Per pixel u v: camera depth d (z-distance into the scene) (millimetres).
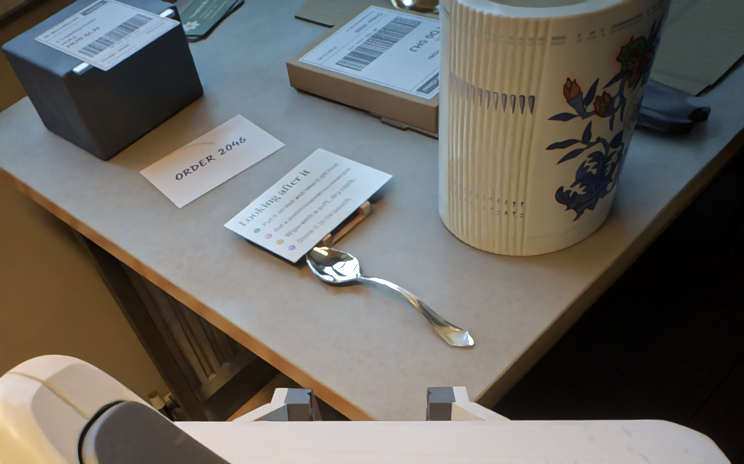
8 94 736
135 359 1098
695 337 1238
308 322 401
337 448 182
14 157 581
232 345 1125
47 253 877
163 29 491
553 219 372
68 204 523
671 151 423
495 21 290
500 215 376
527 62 297
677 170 412
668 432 178
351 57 516
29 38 531
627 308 1306
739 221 1259
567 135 325
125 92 524
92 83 501
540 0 361
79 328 982
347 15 600
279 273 431
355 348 383
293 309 410
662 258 1359
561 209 366
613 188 378
